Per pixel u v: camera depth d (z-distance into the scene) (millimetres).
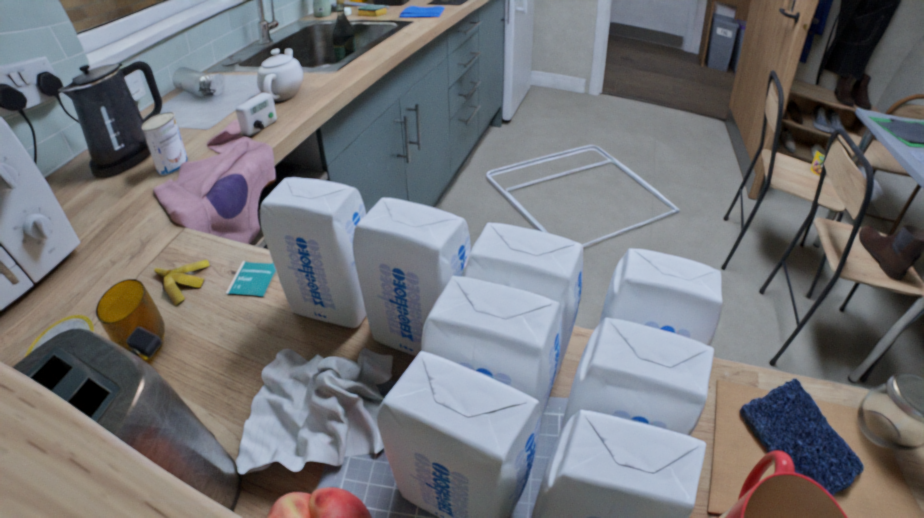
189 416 357
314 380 494
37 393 71
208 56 1367
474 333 366
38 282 652
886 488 394
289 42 1576
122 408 285
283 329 590
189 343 569
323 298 558
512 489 327
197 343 570
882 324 1692
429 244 443
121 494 59
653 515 266
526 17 2719
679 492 263
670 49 4290
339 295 548
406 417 314
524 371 365
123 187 861
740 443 453
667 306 395
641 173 2533
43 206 619
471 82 2156
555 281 413
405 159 1684
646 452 284
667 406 326
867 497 389
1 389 71
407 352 557
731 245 2095
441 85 1838
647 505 264
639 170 2555
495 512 338
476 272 436
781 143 2812
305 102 1092
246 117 940
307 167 1246
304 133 1027
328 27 1666
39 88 844
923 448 427
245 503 420
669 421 332
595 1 2859
